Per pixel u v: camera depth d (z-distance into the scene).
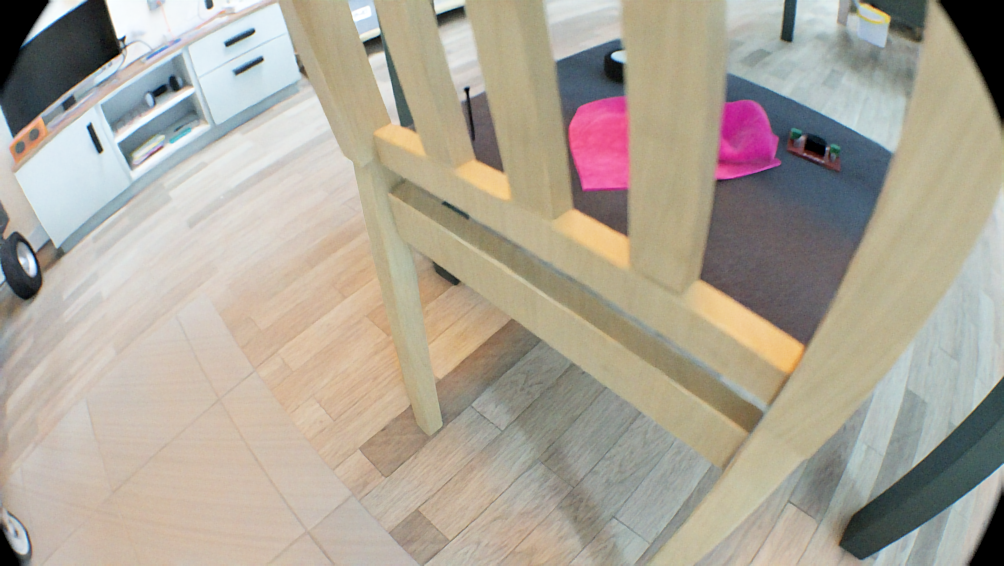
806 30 2.129
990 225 0.936
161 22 1.384
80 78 1.099
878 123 1.341
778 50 1.804
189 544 0.626
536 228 0.311
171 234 1.214
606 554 0.597
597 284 0.297
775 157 0.378
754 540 0.570
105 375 0.882
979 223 0.075
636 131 0.197
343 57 0.344
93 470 0.713
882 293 0.120
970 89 0.057
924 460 0.393
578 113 0.427
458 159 0.345
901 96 1.559
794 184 0.350
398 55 0.291
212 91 1.457
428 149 0.358
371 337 0.887
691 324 0.252
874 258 0.116
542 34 0.210
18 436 0.763
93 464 0.723
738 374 0.243
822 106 1.404
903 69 1.873
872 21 2.039
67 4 0.968
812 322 0.259
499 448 0.723
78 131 1.103
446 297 0.934
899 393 0.668
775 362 0.218
